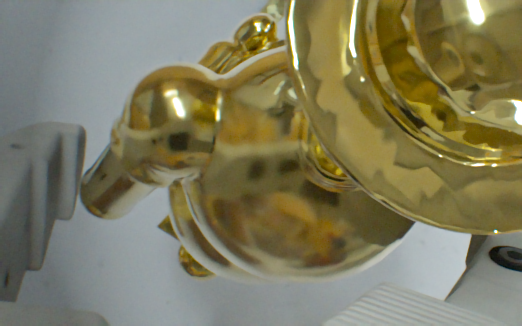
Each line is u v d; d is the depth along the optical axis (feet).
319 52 0.282
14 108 0.696
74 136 0.415
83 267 0.714
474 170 0.291
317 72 0.281
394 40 0.270
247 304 0.719
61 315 0.219
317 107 0.280
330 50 0.283
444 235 0.712
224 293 0.717
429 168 0.288
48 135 0.406
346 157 0.282
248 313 0.720
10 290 0.364
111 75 0.693
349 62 0.284
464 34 0.258
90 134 0.699
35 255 0.398
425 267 0.715
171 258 0.713
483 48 0.259
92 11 0.686
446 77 0.260
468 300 0.342
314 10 0.282
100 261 0.713
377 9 0.278
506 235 0.395
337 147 0.281
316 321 0.721
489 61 0.259
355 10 0.285
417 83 0.268
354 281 0.716
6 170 0.368
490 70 0.259
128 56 0.691
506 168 0.293
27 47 0.689
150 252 0.712
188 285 0.716
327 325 0.226
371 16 0.279
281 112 0.340
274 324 0.721
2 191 0.352
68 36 0.688
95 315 0.224
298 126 0.338
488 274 0.363
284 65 0.345
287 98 0.340
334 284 0.717
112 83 0.693
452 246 0.713
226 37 0.689
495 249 0.380
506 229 0.291
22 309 0.218
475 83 0.260
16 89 0.693
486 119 0.263
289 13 0.280
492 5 0.259
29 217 0.391
